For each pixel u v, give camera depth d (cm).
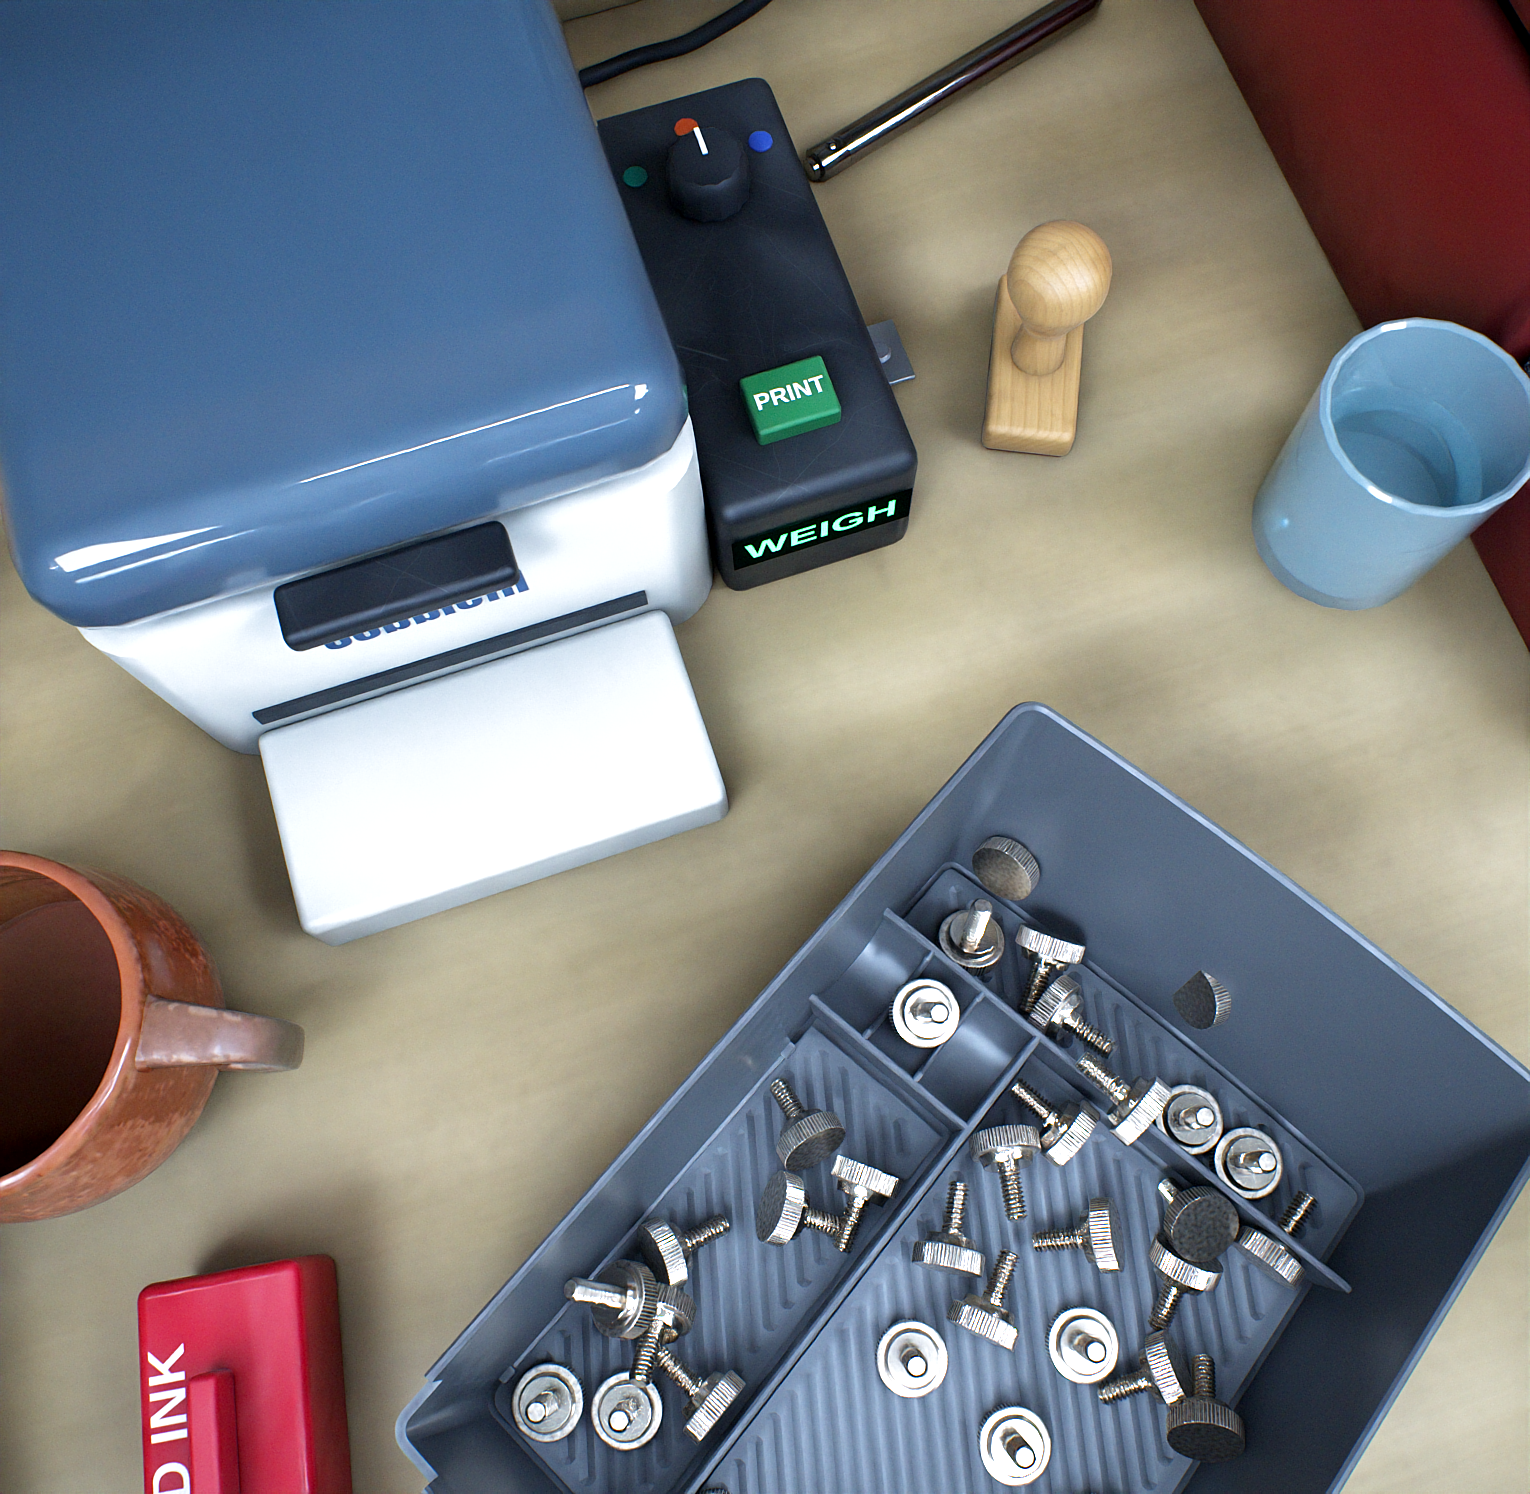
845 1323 41.7
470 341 36.0
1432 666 48.1
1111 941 43.8
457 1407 39.0
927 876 45.0
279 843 46.6
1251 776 47.0
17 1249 43.0
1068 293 44.3
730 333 45.3
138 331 36.1
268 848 46.6
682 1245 41.0
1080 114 54.8
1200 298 52.4
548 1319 41.3
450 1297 42.5
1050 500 50.0
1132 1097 39.7
